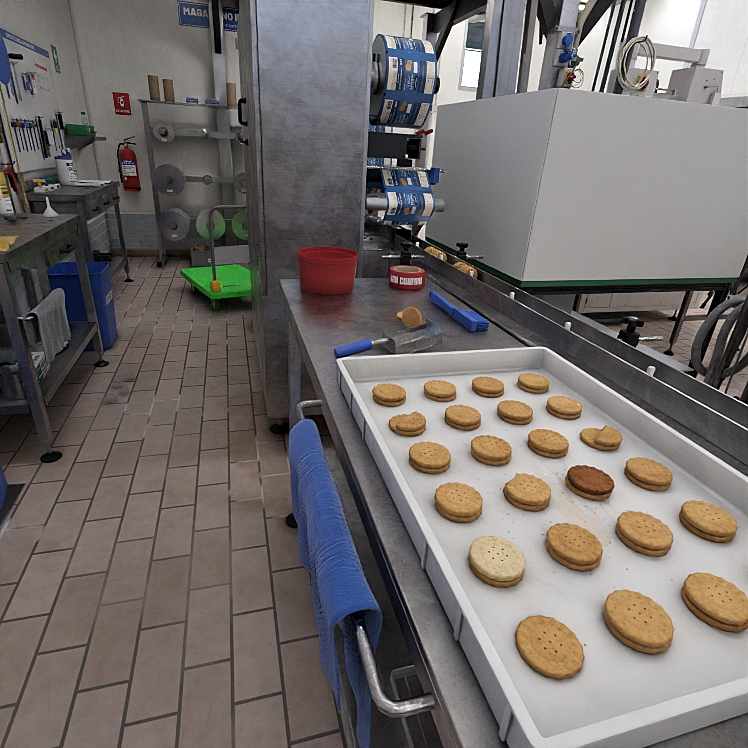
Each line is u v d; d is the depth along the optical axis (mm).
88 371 2808
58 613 1396
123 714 1164
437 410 750
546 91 1915
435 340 970
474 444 640
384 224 2167
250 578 1547
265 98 1615
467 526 520
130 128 4988
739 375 3323
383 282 1470
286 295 1285
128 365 2911
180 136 5136
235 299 4237
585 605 436
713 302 2619
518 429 712
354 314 1171
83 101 4724
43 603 1423
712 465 597
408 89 1867
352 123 1719
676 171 2154
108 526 1715
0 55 2495
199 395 2624
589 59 13262
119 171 5019
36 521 1717
